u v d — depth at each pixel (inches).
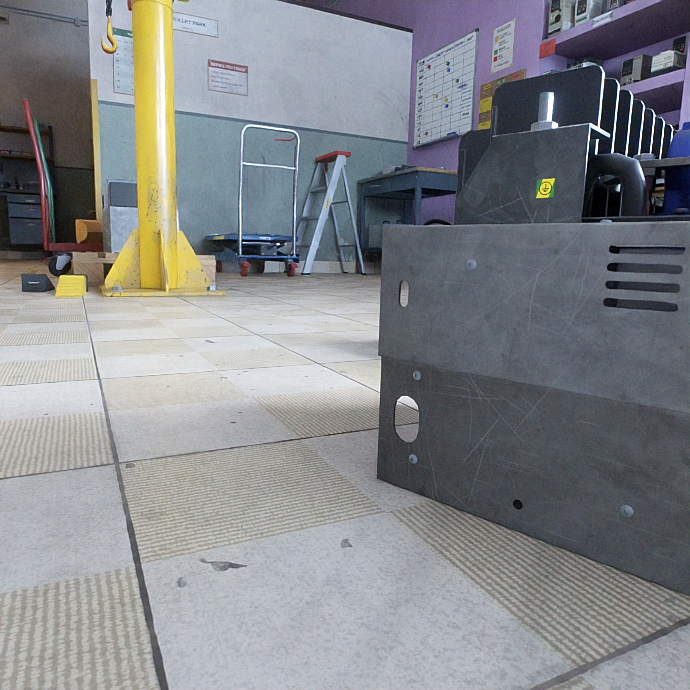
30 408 21.89
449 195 172.91
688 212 11.71
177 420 20.90
